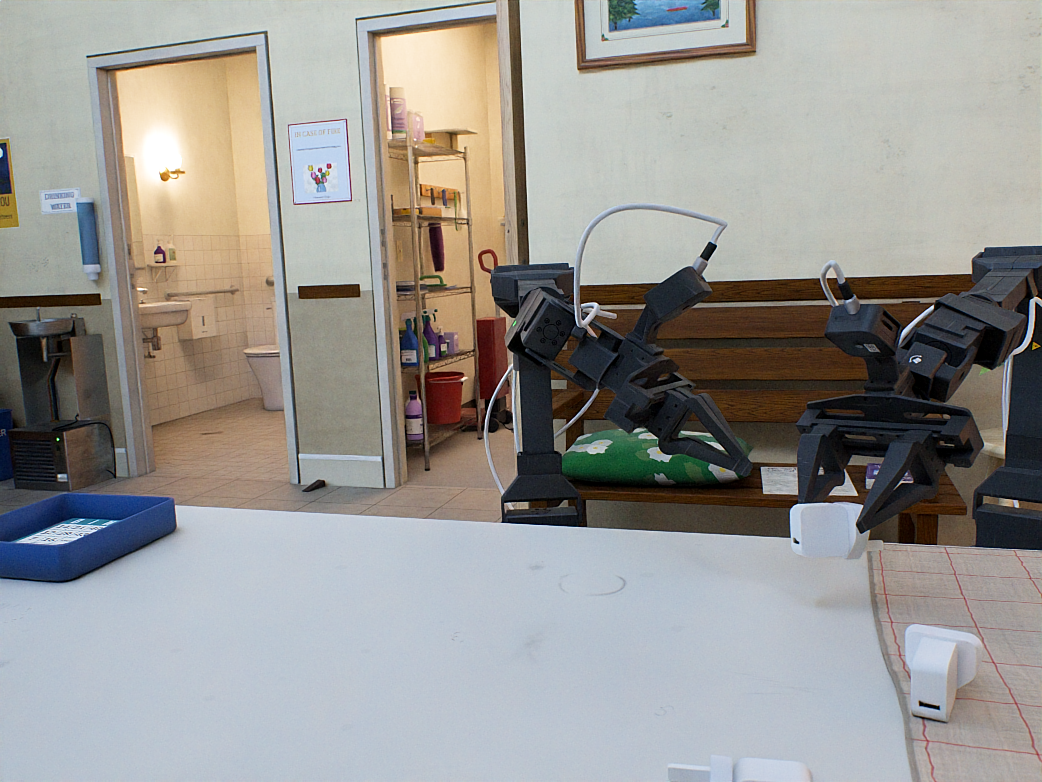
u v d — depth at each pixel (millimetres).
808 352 2471
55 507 1090
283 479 4482
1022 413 1058
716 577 842
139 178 6064
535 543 965
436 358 4779
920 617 729
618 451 2279
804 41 2428
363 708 622
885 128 2401
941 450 721
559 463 1142
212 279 6827
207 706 633
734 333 2532
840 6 2389
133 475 4663
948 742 545
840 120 2432
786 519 2639
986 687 610
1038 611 728
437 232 5320
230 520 1100
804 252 2511
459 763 549
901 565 848
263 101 4111
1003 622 711
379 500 4013
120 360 4576
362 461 4241
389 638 736
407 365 4561
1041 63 2269
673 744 560
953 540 2508
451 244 5747
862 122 2416
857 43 2390
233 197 7070
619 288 2678
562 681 650
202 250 6710
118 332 4553
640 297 2663
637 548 934
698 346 2640
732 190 2544
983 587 786
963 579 807
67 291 4627
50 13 4403
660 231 2622
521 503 3065
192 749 577
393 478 4205
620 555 915
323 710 621
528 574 872
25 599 857
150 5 4227
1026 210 2330
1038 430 1046
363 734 587
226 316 6996
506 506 3832
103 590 874
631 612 769
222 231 6940
